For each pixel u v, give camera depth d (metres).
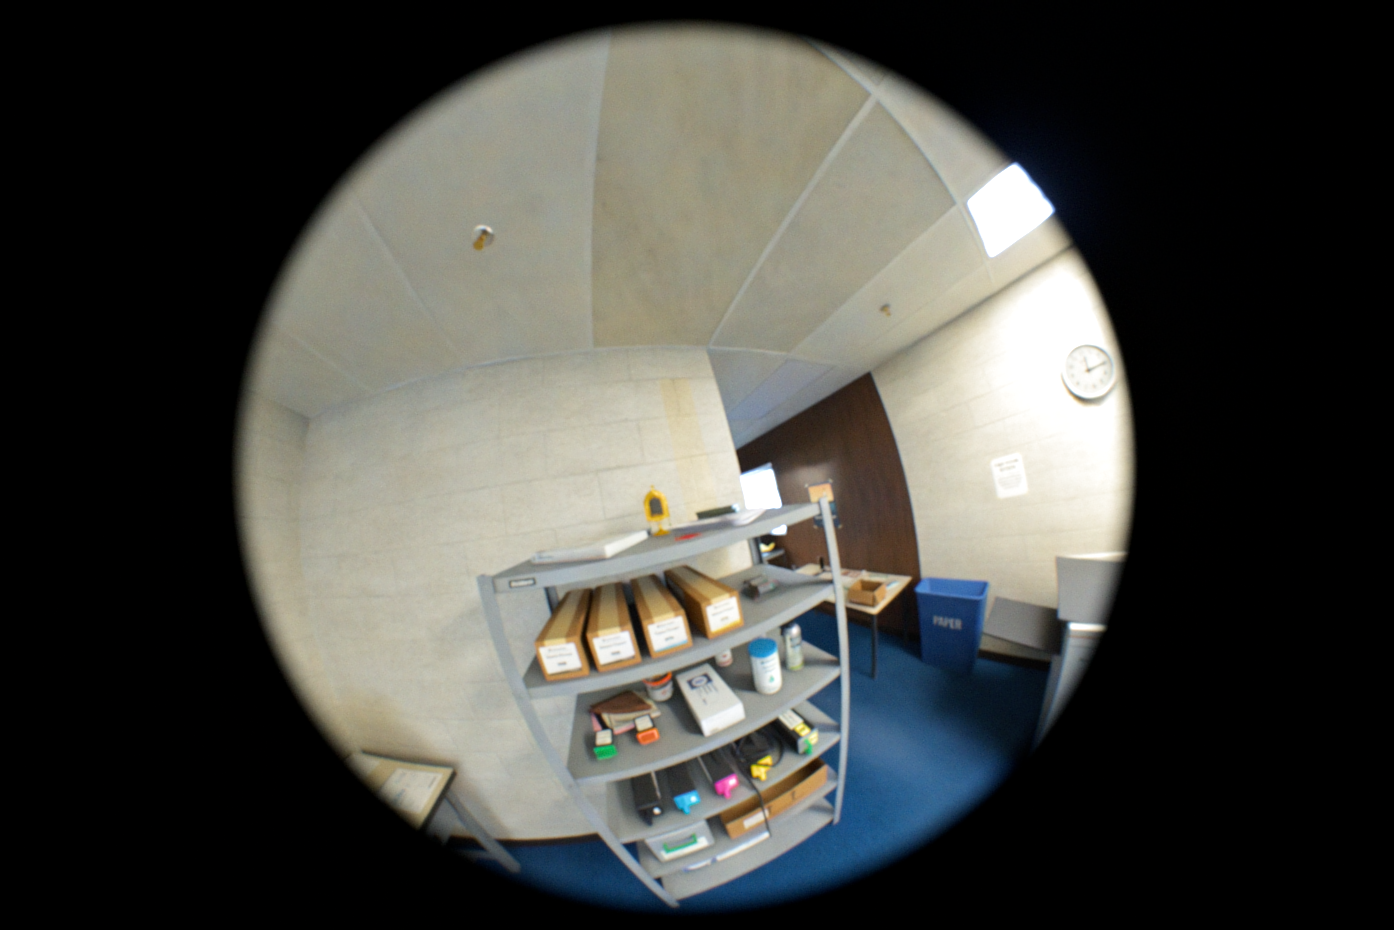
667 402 1.094
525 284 0.587
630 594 0.871
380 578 0.540
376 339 0.451
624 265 0.639
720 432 1.139
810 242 0.604
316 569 0.383
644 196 0.420
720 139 0.282
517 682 0.334
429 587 0.623
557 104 0.147
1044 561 0.552
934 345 1.172
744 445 4.052
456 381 0.819
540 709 0.637
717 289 0.822
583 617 0.543
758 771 0.443
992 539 0.924
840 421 2.210
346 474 0.548
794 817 0.443
